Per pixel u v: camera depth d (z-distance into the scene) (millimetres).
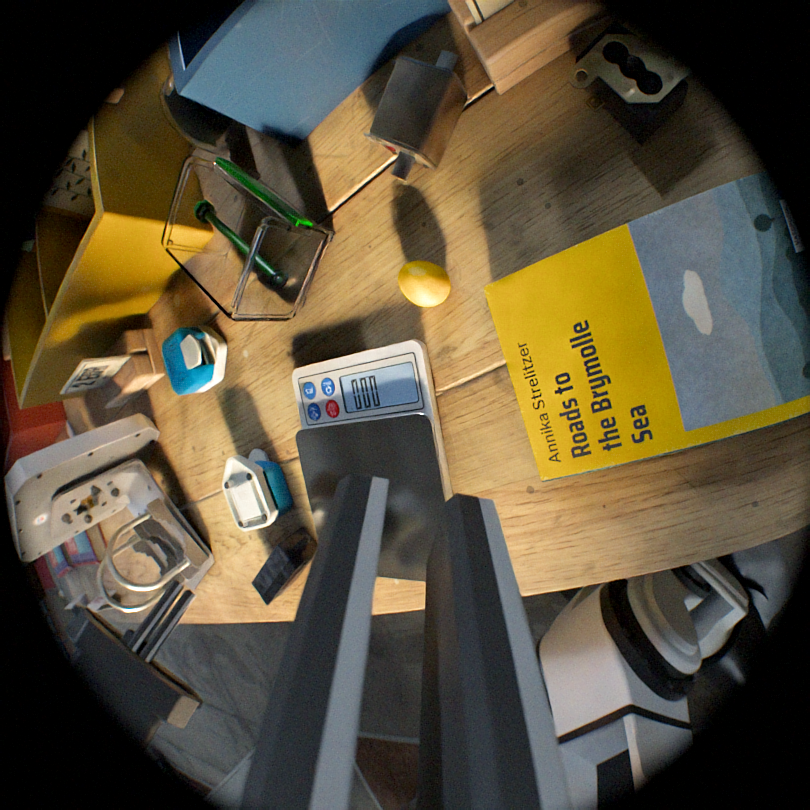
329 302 303
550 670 399
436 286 236
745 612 545
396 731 1456
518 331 214
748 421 170
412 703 1381
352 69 239
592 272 191
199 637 2067
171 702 237
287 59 209
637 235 178
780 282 152
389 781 1554
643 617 348
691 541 215
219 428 396
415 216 258
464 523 59
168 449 453
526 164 220
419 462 266
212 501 427
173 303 397
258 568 411
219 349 359
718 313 168
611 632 357
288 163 297
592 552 245
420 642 1302
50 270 373
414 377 266
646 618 346
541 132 213
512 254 235
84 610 243
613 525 236
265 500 333
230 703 2082
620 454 201
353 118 265
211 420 400
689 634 348
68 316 342
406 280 241
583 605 421
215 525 434
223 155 328
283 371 339
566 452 214
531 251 229
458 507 63
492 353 252
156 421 455
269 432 361
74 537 640
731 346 168
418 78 210
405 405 273
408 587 319
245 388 366
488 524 60
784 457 184
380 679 1431
